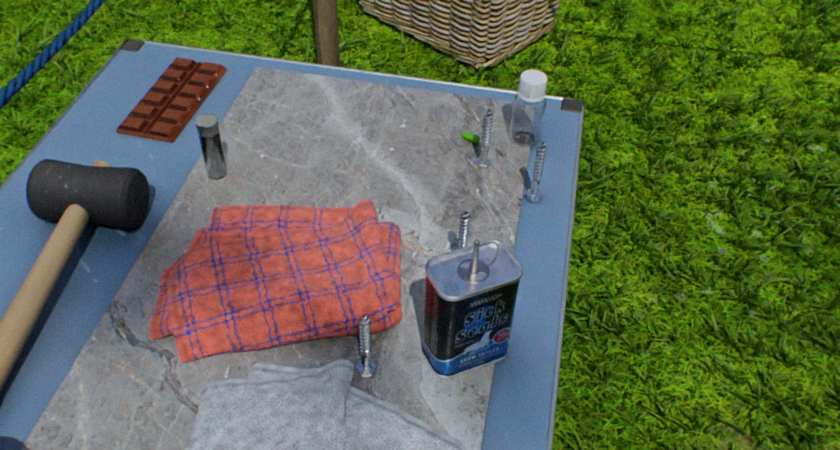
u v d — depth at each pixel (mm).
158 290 754
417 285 768
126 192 769
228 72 1008
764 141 1961
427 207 844
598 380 1455
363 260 741
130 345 709
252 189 855
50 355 701
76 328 722
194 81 978
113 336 715
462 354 676
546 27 2251
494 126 944
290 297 705
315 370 674
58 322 727
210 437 622
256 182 863
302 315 702
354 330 710
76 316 732
